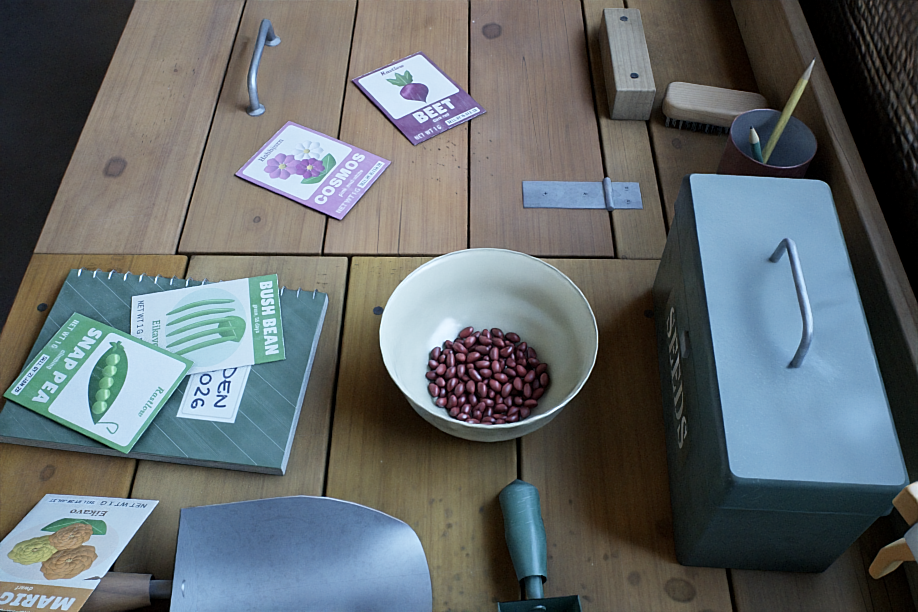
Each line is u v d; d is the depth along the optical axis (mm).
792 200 578
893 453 464
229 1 937
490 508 584
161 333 652
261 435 603
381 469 601
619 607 544
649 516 581
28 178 1978
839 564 560
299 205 752
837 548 520
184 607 513
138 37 898
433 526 576
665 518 580
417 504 585
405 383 614
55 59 2244
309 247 723
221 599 544
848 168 657
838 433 472
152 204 753
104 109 829
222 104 833
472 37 898
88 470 600
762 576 556
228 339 649
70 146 2042
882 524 577
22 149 2036
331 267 711
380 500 587
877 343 599
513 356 645
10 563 516
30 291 695
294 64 870
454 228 737
